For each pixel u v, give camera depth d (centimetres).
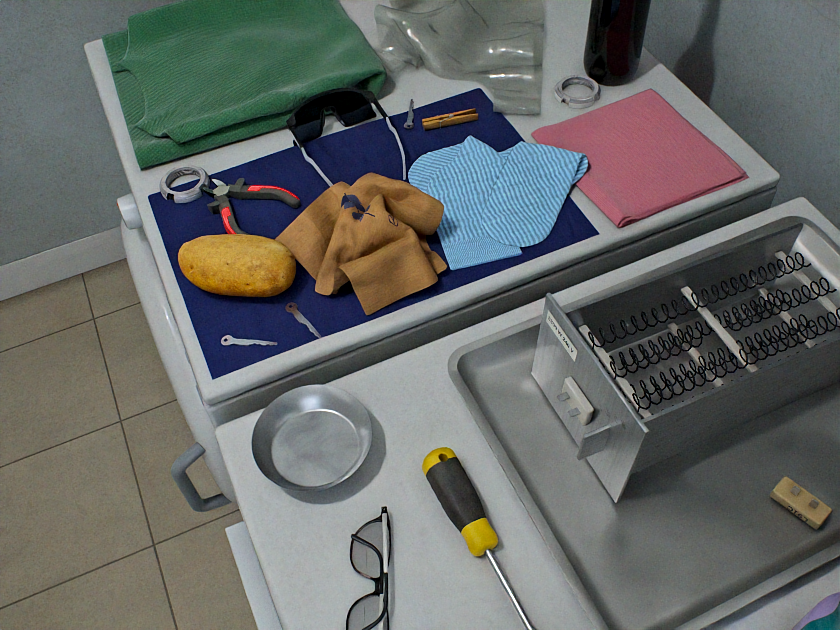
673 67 136.9
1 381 201.8
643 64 113.5
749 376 69.6
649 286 76.6
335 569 71.9
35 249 211.9
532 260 92.6
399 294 88.6
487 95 110.6
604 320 77.7
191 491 115.9
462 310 91.6
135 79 114.9
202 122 103.0
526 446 78.3
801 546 71.3
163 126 107.0
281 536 73.9
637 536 72.5
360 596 70.3
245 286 86.9
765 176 99.4
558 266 93.1
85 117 191.2
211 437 109.8
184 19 118.9
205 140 104.5
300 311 89.2
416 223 90.5
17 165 192.5
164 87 113.0
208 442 110.3
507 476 74.2
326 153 104.5
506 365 84.0
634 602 69.0
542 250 93.3
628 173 99.9
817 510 71.8
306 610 69.8
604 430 69.6
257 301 90.2
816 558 68.3
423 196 90.6
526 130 106.0
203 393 83.7
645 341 85.2
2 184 194.4
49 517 179.4
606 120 106.0
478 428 79.9
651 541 72.2
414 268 87.6
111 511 179.8
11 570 172.4
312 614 69.6
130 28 117.7
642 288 76.3
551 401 80.3
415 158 103.2
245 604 166.5
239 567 83.4
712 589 69.4
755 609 68.4
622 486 71.6
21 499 182.3
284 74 112.2
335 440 78.4
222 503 122.8
